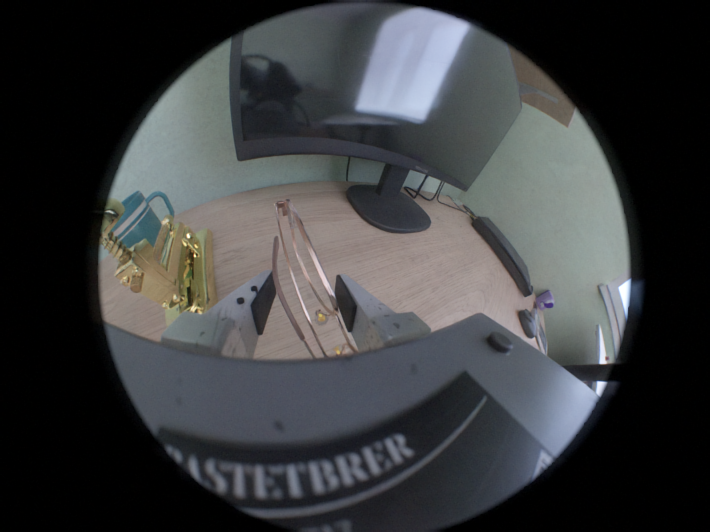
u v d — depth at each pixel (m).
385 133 0.120
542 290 0.372
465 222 0.438
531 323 0.197
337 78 0.052
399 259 0.202
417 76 0.058
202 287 0.084
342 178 0.337
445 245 0.273
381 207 0.244
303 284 0.140
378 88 0.069
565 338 0.224
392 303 0.158
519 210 0.411
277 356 0.095
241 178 0.194
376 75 0.056
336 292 0.074
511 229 0.480
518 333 0.200
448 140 0.150
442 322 0.162
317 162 0.265
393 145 0.138
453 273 0.227
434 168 0.200
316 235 0.183
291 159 0.228
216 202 0.163
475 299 0.208
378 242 0.210
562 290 0.266
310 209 0.211
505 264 0.364
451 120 0.116
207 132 0.079
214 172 0.144
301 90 0.052
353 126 0.101
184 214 0.124
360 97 0.074
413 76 0.058
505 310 0.226
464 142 0.158
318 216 0.206
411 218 0.258
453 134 0.140
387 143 0.133
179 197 0.115
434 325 0.156
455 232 0.338
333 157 0.272
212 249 0.120
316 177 0.299
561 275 0.269
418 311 0.161
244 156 0.075
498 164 0.410
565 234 0.223
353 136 0.112
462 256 0.275
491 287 0.252
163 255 0.051
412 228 0.242
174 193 0.101
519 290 0.326
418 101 0.087
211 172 0.139
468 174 0.249
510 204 0.443
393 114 0.099
